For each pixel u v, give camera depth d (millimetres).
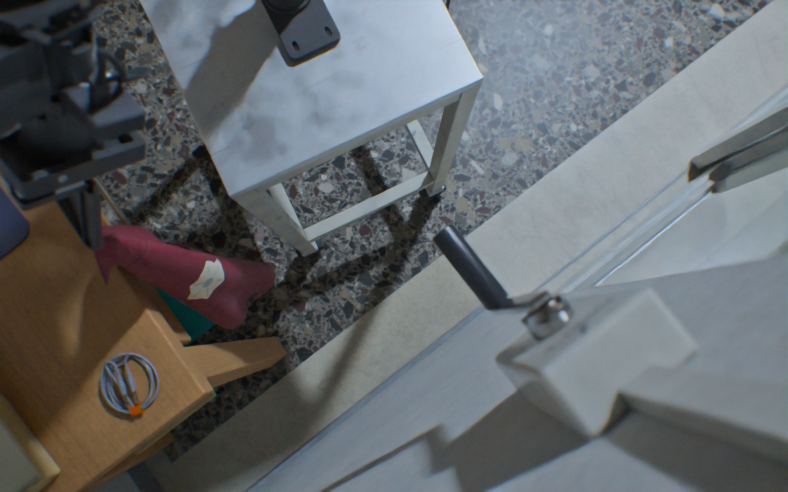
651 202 1457
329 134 736
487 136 1481
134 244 568
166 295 1316
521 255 1432
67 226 674
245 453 1351
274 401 1370
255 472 1344
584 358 295
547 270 1427
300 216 1441
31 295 661
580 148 1479
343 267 1423
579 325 327
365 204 1240
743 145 1275
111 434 639
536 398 355
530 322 359
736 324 299
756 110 1422
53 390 645
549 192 1458
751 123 1251
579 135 1484
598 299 353
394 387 1198
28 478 623
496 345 772
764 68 1518
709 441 220
